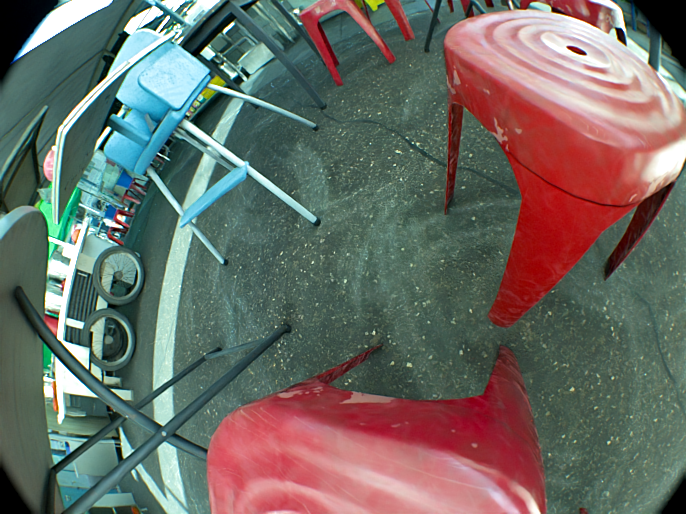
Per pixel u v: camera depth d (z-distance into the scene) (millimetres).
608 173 84
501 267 469
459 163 586
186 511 754
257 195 1032
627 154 62
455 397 441
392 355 540
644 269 256
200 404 364
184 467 833
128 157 529
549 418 319
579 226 137
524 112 110
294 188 902
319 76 1189
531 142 124
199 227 1298
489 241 497
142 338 1480
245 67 2080
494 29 125
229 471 135
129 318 1891
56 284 1104
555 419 310
